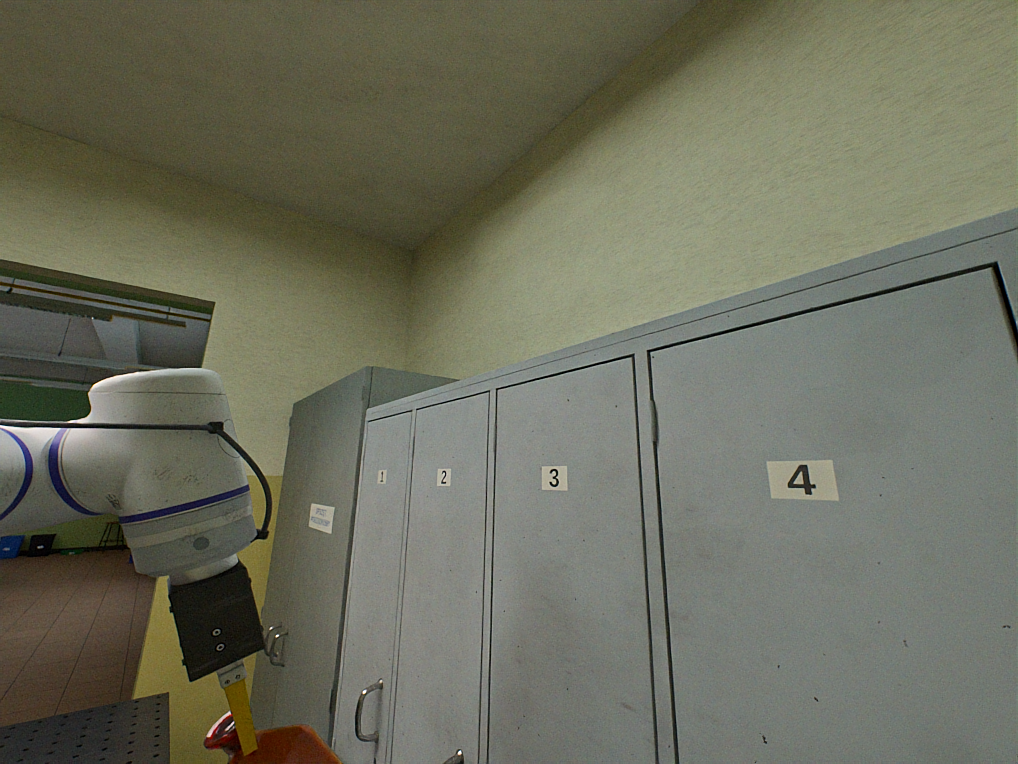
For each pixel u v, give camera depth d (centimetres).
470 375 181.6
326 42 133.6
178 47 135.7
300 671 128.8
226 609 40.3
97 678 323.5
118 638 403.0
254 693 164.7
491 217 190.6
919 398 32.6
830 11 93.0
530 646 58.9
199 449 40.1
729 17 112.6
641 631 46.7
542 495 62.1
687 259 109.9
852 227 82.9
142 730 117.5
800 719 34.8
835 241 84.7
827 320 38.1
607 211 135.2
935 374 32.1
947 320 32.1
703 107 114.0
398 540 94.4
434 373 207.3
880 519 33.1
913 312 33.7
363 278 233.7
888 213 78.8
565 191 153.2
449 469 82.9
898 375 33.7
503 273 175.3
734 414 43.0
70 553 819.9
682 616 43.6
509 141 172.0
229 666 39.7
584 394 59.1
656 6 122.4
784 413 39.5
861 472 34.5
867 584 33.0
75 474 37.1
